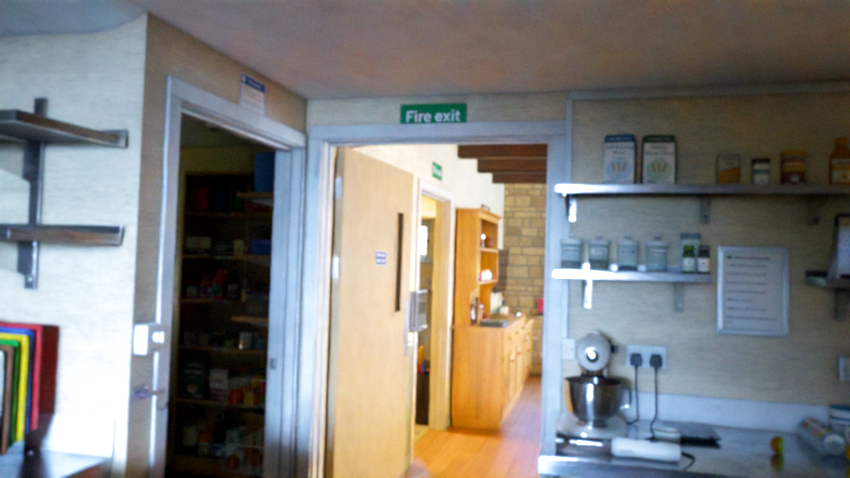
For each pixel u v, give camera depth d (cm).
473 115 287.9
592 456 211.2
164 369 209.2
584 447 221.3
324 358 306.3
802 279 252.3
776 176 256.3
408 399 478.1
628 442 210.7
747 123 259.8
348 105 302.9
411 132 293.2
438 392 590.6
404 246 397.4
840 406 237.9
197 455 456.9
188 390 459.5
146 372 203.1
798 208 253.8
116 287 198.4
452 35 213.2
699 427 246.2
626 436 237.1
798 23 193.6
